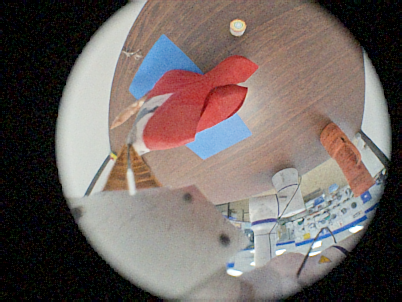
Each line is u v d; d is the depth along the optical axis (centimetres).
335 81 23.2
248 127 43.7
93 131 30.7
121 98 34.6
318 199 334.8
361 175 15.3
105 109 34.7
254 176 67.8
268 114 39.1
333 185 296.6
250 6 13.4
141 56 23.6
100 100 26.6
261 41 21.9
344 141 26.0
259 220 45.3
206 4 13.5
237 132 45.5
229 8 14.6
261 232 40.5
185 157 59.0
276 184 63.2
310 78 26.4
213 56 26.7
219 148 52.3
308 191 305.4
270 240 35.1
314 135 43.0
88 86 14.7
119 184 5.3
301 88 29.9
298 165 59.3
